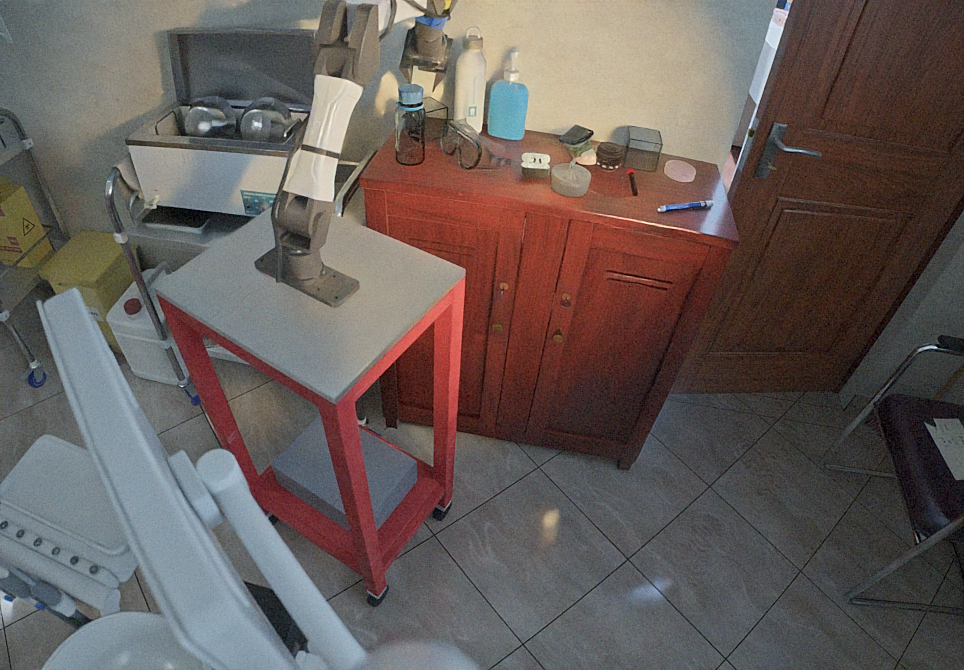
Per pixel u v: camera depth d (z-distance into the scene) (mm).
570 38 1253
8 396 1847
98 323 1916
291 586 432
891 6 1075
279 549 455
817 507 1753
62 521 683
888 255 1629
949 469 1301
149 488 343
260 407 1920
